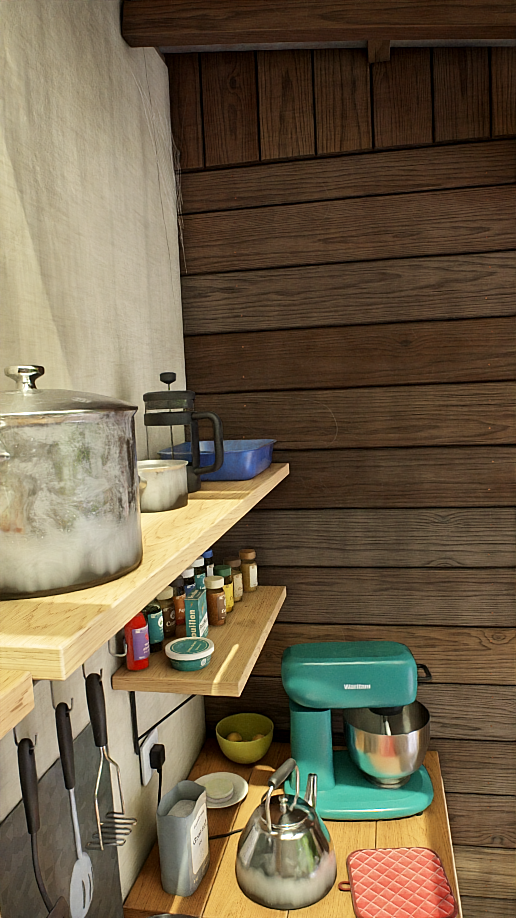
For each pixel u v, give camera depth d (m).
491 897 1.666
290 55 1.495
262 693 1.712
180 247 1.616
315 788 1.320
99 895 1.073
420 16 1.152
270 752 1.668
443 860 1.247
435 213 1.492
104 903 1.090
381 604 1.624
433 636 1.607
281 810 1.205
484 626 1.586
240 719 1.708
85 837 1.031
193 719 1.645
